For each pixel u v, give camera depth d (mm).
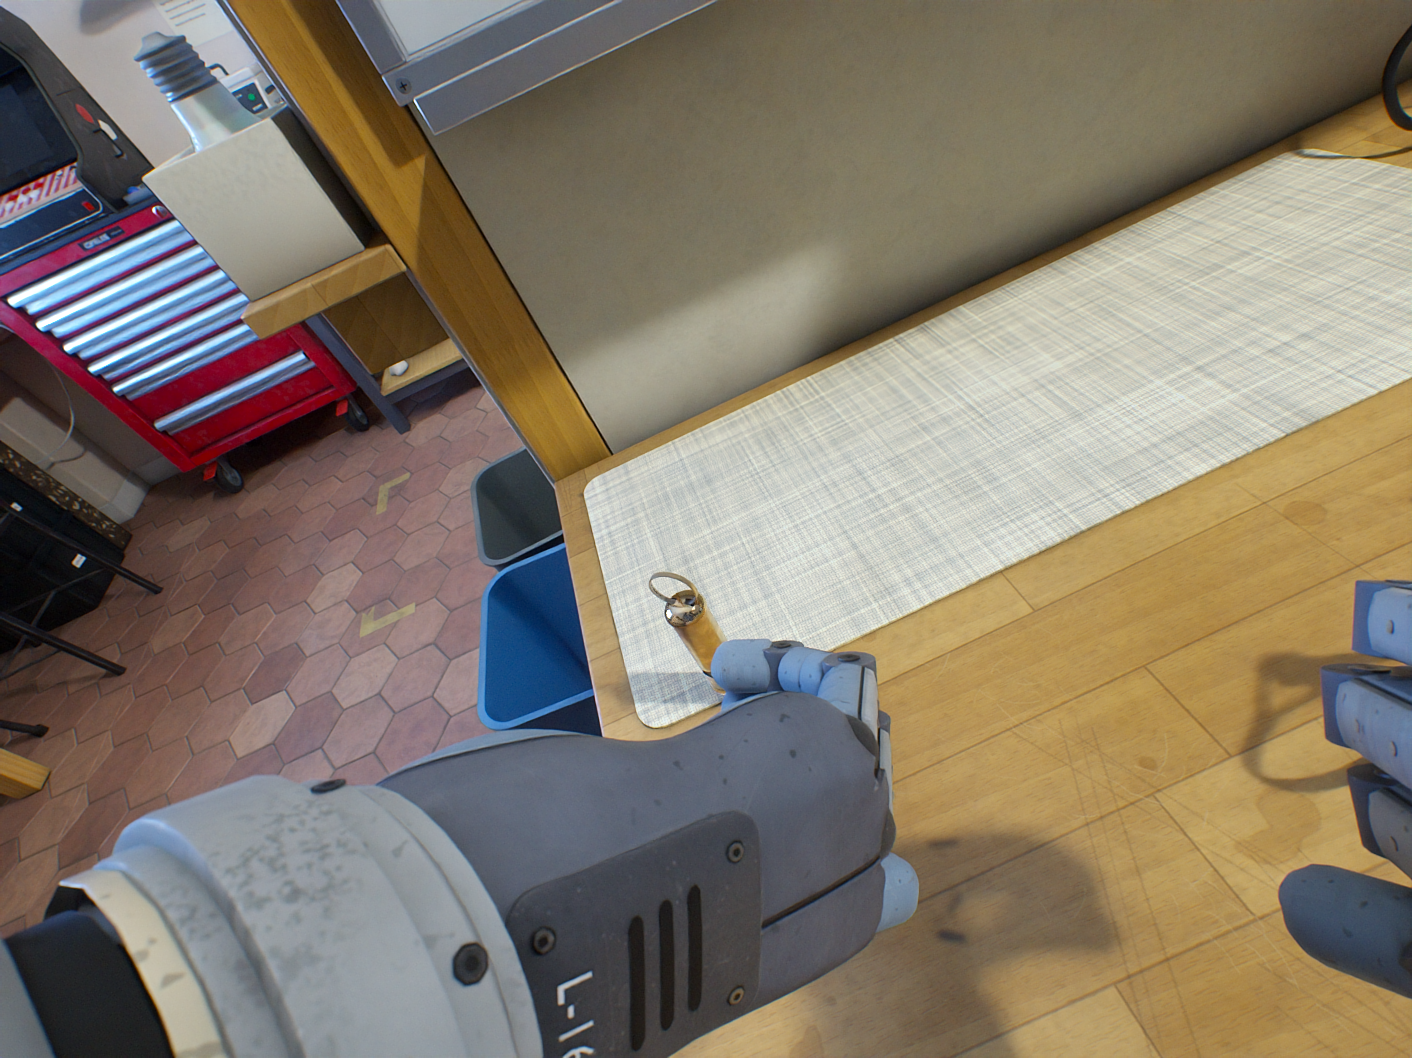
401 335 446
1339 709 123
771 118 389
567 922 89
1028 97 422
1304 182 439
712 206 410
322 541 2129
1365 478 293
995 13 387
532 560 1084
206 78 347
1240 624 269
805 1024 228
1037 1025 209
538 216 387
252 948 63
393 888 71
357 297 425
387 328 441
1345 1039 187
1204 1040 195
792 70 377
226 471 2517
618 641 370
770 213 422
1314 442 312
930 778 269
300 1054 59
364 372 2281
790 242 437
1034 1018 210
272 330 385
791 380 480
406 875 76
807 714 125
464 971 72
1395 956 112
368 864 72
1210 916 213
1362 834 124
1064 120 437
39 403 2593
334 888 69
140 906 66
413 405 2578
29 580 2184
